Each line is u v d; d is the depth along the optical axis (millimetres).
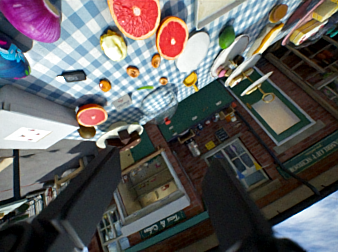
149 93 533
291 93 2183
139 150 2007
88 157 2436
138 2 189
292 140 1980
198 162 2303
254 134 2109
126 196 2105
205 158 2370
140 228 1545
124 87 416
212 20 325
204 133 2420
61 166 2233
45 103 286
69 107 362
